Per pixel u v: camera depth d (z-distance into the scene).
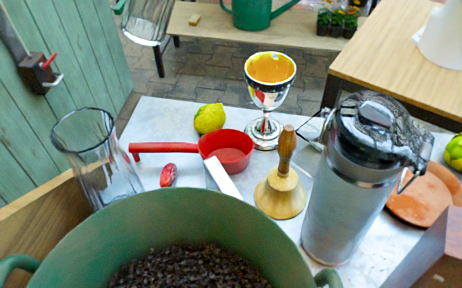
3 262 0.340
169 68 2.136
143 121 0.679
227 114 0.687
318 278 0.354
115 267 0.470
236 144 0.619
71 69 1.422
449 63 0.833
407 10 1.002
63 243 0.394
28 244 0.420
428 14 0.988
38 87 1.174
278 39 1.783
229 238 0.474
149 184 0.589
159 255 0.506
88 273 0.436
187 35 1.823
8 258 0.345
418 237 0.523
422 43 0.877
